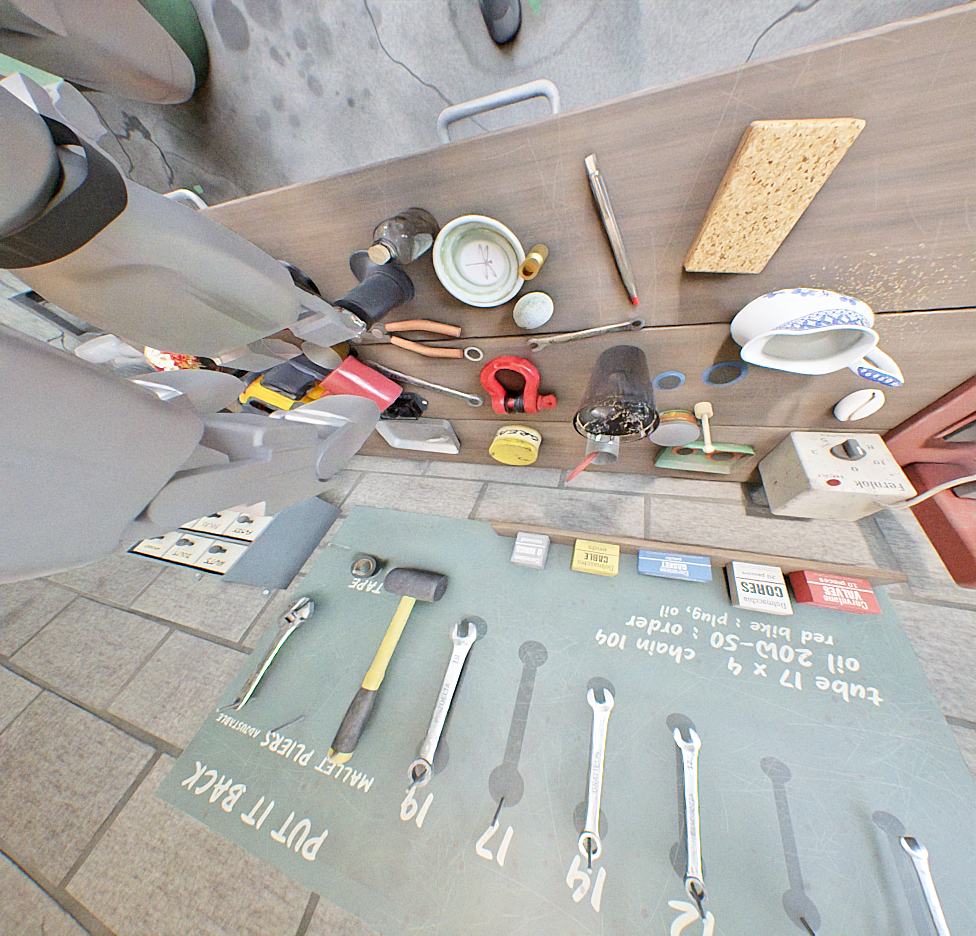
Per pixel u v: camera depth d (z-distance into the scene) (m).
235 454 0.070
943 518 0.403
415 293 0.383
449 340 0.442
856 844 0.325
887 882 0.308
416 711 0.471
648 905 0.324
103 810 0.473
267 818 0.422
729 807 0.356
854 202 0.237
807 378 0.382
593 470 0.703
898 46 0.177
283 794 0.435
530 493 0.727
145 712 0.558
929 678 0.407
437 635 0.538
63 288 0.118
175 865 0.420
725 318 0.335
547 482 0.737
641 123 0.222
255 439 0.069
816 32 0.555
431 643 0.531
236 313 0.152
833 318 0.260
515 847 0.366
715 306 0.326
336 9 0.636
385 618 0.575
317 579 0.656
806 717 0.393
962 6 0.164
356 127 0.795
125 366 0.848
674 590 0.517
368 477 0.863
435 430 0.677
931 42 0.174
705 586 0.513
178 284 0.129
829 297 0.266
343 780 0.434
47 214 0.093
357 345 0.491
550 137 0.238
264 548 0.613
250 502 0.067
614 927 0.319
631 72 0.634
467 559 0.624
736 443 0.519
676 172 0.241
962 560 0.377
